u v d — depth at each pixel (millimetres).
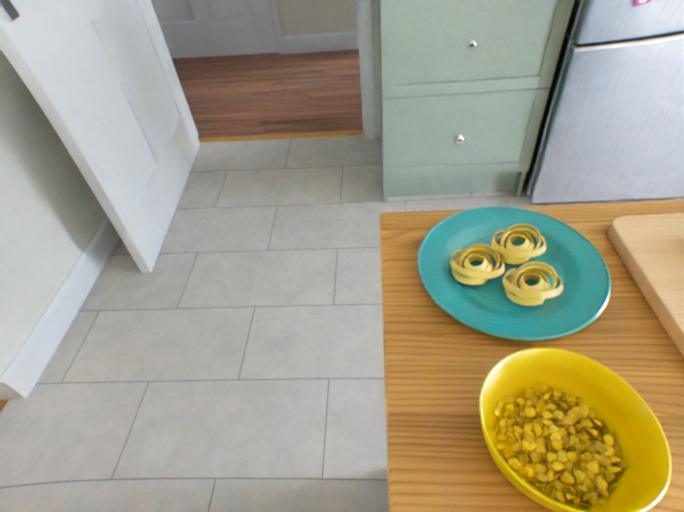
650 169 1781
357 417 1366
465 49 1566
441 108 1720
